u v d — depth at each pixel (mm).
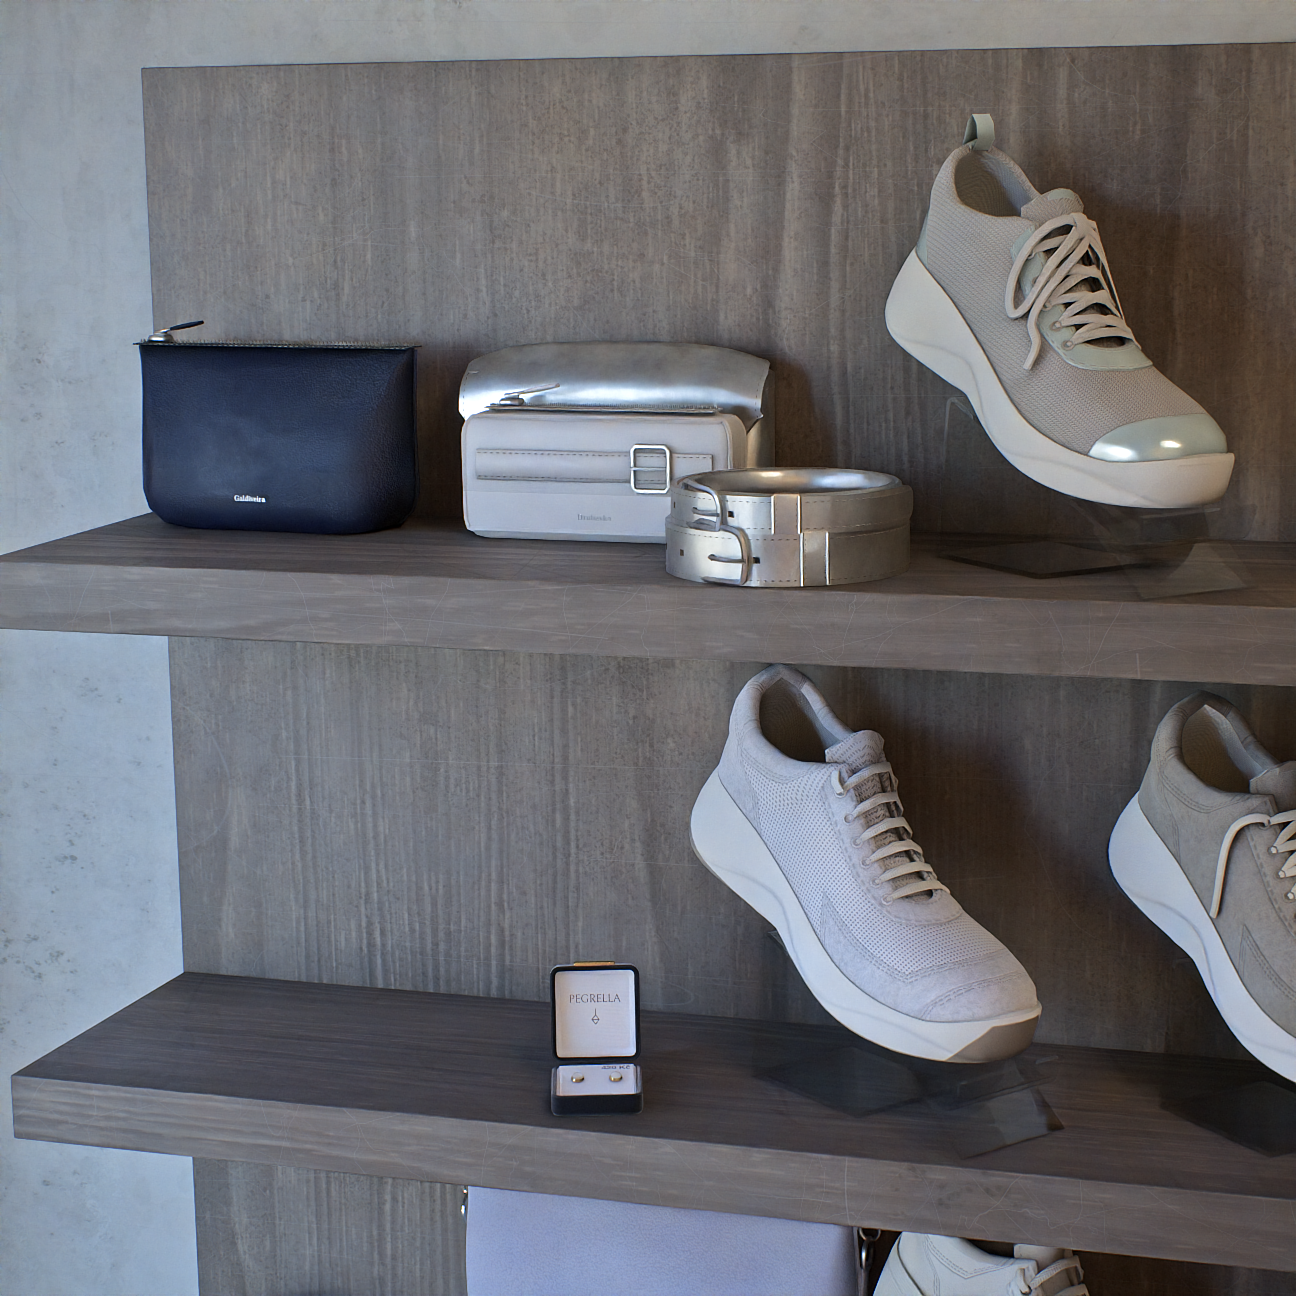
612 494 1761
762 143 1786
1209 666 1528
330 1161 1742
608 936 1908
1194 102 1702
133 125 1943
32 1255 2120
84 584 1727
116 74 1940
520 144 1835
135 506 1990
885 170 1765
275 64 1904
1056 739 1792
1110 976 1807
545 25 1842
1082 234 1613
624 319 1833
